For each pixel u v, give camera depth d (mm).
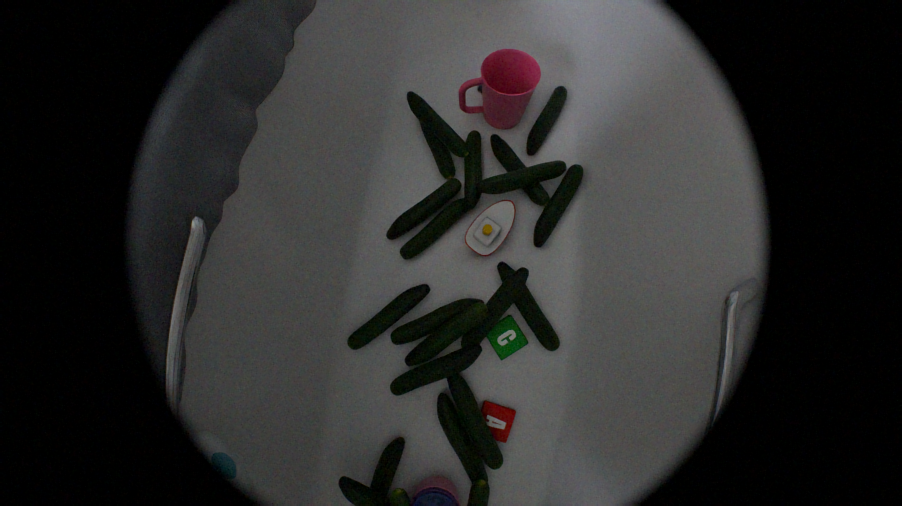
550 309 563
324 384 540
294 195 435
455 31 677
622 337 409
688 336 287
